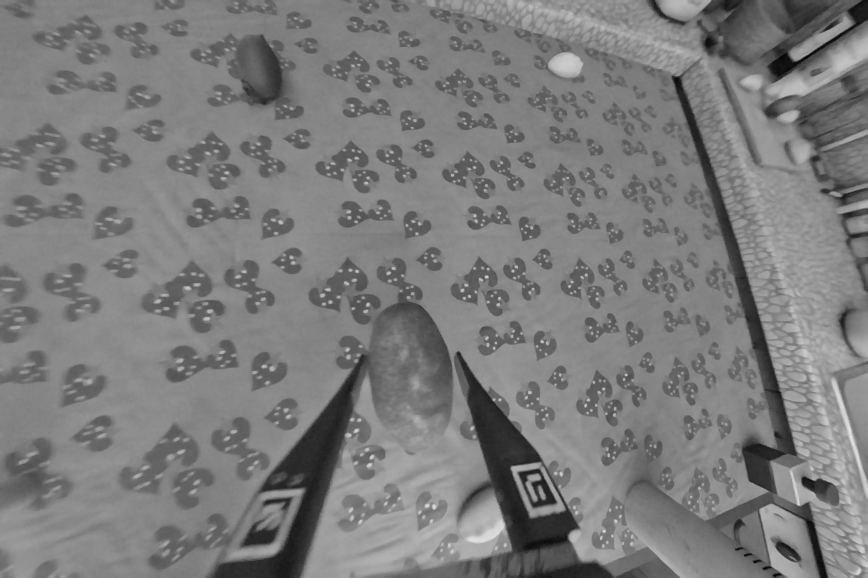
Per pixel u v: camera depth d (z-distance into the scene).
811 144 0.662
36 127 0.235
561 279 0.343
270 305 0.256
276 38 0.318
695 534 0.233
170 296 0.236
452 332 0.294
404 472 0.253
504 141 0.369
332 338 0.264
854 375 0.487
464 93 0.370
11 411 0.192
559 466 0.291
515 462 0.068
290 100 0.305
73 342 0.211
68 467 0.194
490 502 0.246
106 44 0.267
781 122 0.592
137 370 0.219
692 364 0.370
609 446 0.311
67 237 0.225
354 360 0.264
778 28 0.616
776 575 0.187
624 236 0.387
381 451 0.253
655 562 0.844
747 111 0.571
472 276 0.313
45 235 0.221
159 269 0.238
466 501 0.261
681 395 0.354
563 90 0.424
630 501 0.296
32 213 0.221
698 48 0.609
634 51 0.591
